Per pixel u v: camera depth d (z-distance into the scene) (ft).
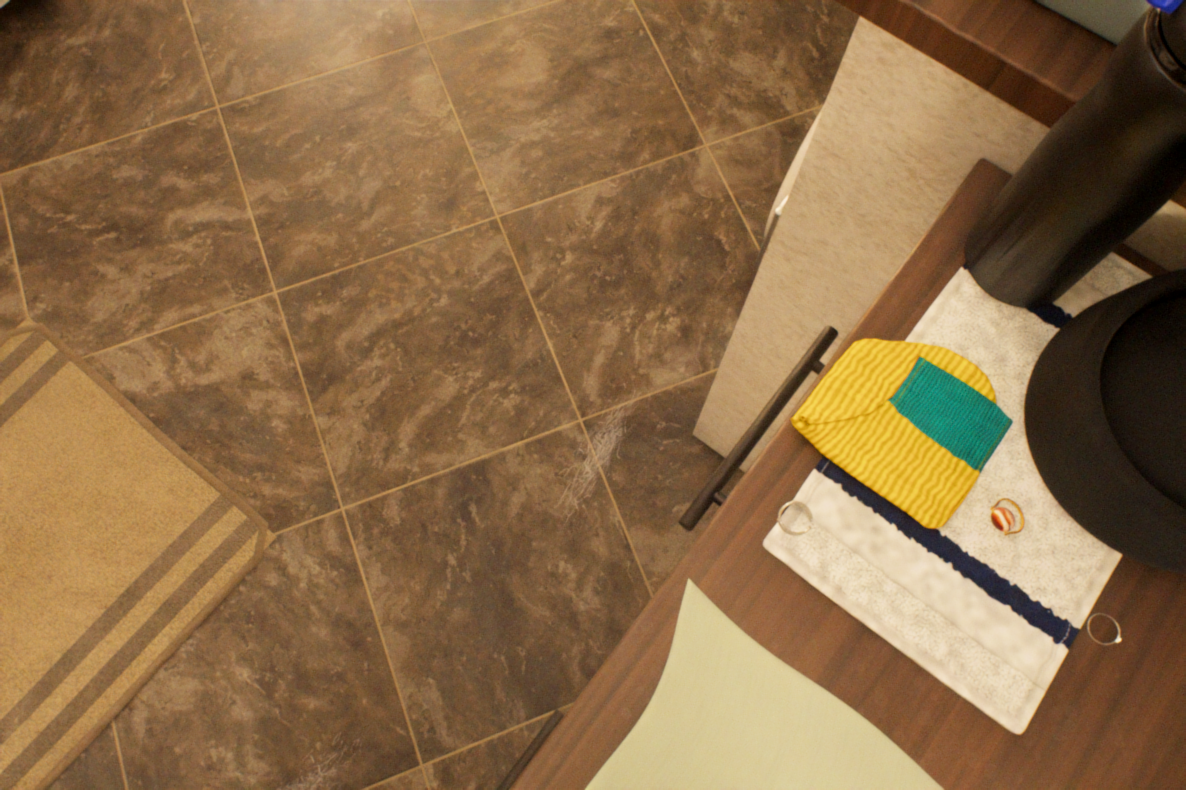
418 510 4.931
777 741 1.729
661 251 5.434
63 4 6.038
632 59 5.883
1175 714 1.747
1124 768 1.716
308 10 6.017
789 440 1.926
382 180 5.597
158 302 5.335
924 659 1.767
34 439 5.054
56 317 5.306
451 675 4.655
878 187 2.479
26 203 5.552
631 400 5.131
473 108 5.765
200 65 5.877
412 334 5.265
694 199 5.548
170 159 5.650
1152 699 1.756
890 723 1.744
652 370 5.189
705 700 1.756
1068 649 1.773
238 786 4.489
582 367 5.196
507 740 4.553
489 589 4.794
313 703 4.613
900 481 1.840
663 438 5.058
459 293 5.349
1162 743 1.730
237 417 5.105
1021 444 1.908
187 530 4.886
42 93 5.811
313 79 5.840
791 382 2.269
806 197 2.723
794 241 2.944
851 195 2.580
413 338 5.257
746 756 1.721
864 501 1.868
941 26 1.942
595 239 5.461
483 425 5.086
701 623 1.802
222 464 5.018
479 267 5.403
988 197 2.115
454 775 4.502
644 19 5.986
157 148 5.676
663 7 6.017
